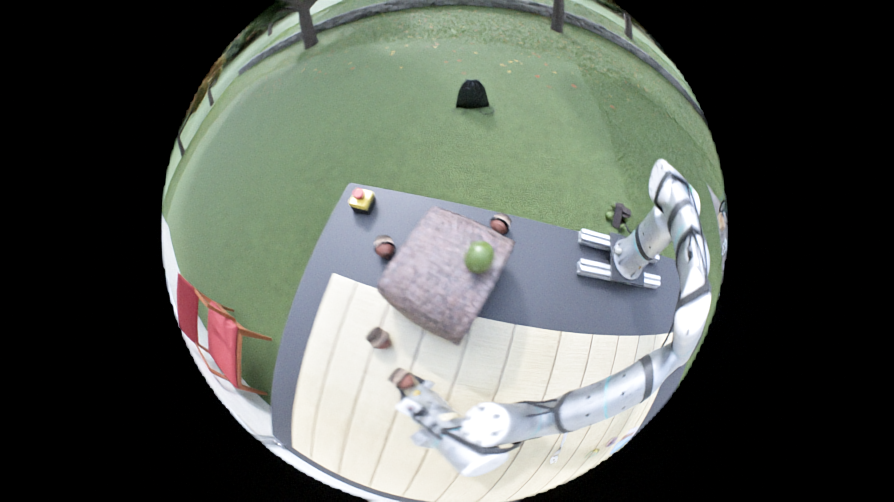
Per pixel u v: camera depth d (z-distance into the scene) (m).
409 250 0.628
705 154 2.602
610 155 2.062
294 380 0.576
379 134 2.254
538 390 0.563
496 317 0.693
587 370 0.569
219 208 1.993
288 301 1.469
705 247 0.174
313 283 0.761
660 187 0.384
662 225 0.456
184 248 1.728
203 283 1.484
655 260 0.709
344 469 0.370
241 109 3.649
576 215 1.722
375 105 2.548
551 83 2.800
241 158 2.421
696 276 0.172
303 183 2.009
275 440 0.342
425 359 0.638
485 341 0.658
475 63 3.083
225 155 2.608
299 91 3.182
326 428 0.488
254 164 2.280
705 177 2.061
